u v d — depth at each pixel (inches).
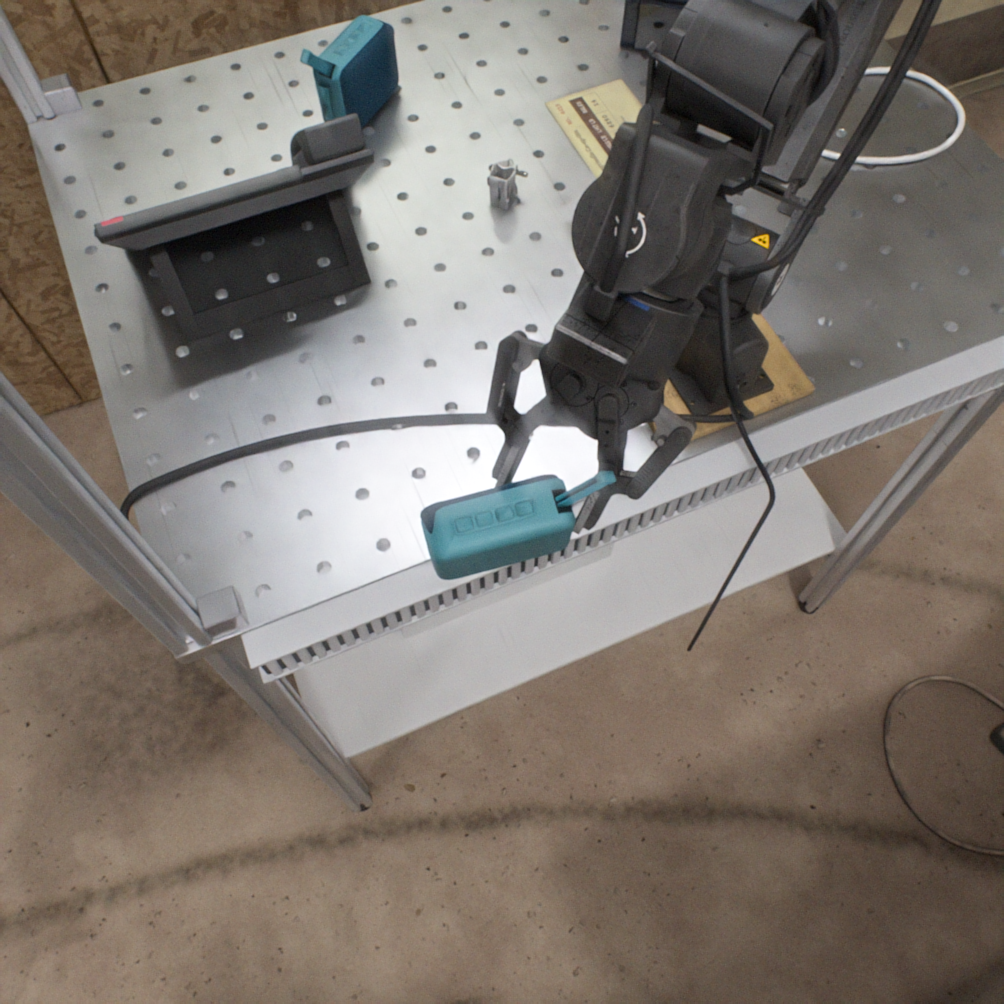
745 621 64.44
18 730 60.85
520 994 53.51
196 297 33.83
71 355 68.14
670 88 18.27
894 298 33.77
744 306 27.63
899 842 57.50
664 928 55.16
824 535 57.65
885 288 33.99
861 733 60.71
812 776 59.39
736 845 57.38
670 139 16.90
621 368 17.56
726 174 17.99
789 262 27.27
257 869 56.73
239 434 30.99
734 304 27.96
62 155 37.32
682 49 17.72
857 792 58.92
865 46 24.96
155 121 38.54
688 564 56.70
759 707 61.52
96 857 57.09
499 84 39.41
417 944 54.74
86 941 54.86
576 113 38.50
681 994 53.52
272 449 30.71
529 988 53.65
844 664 62.96
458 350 32.68
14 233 57.82
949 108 38.59
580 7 41.86
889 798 58.75
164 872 56.67
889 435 71.78
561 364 21.95
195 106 38.73
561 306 33.64
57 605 65.05
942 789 59.03
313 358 32.51
